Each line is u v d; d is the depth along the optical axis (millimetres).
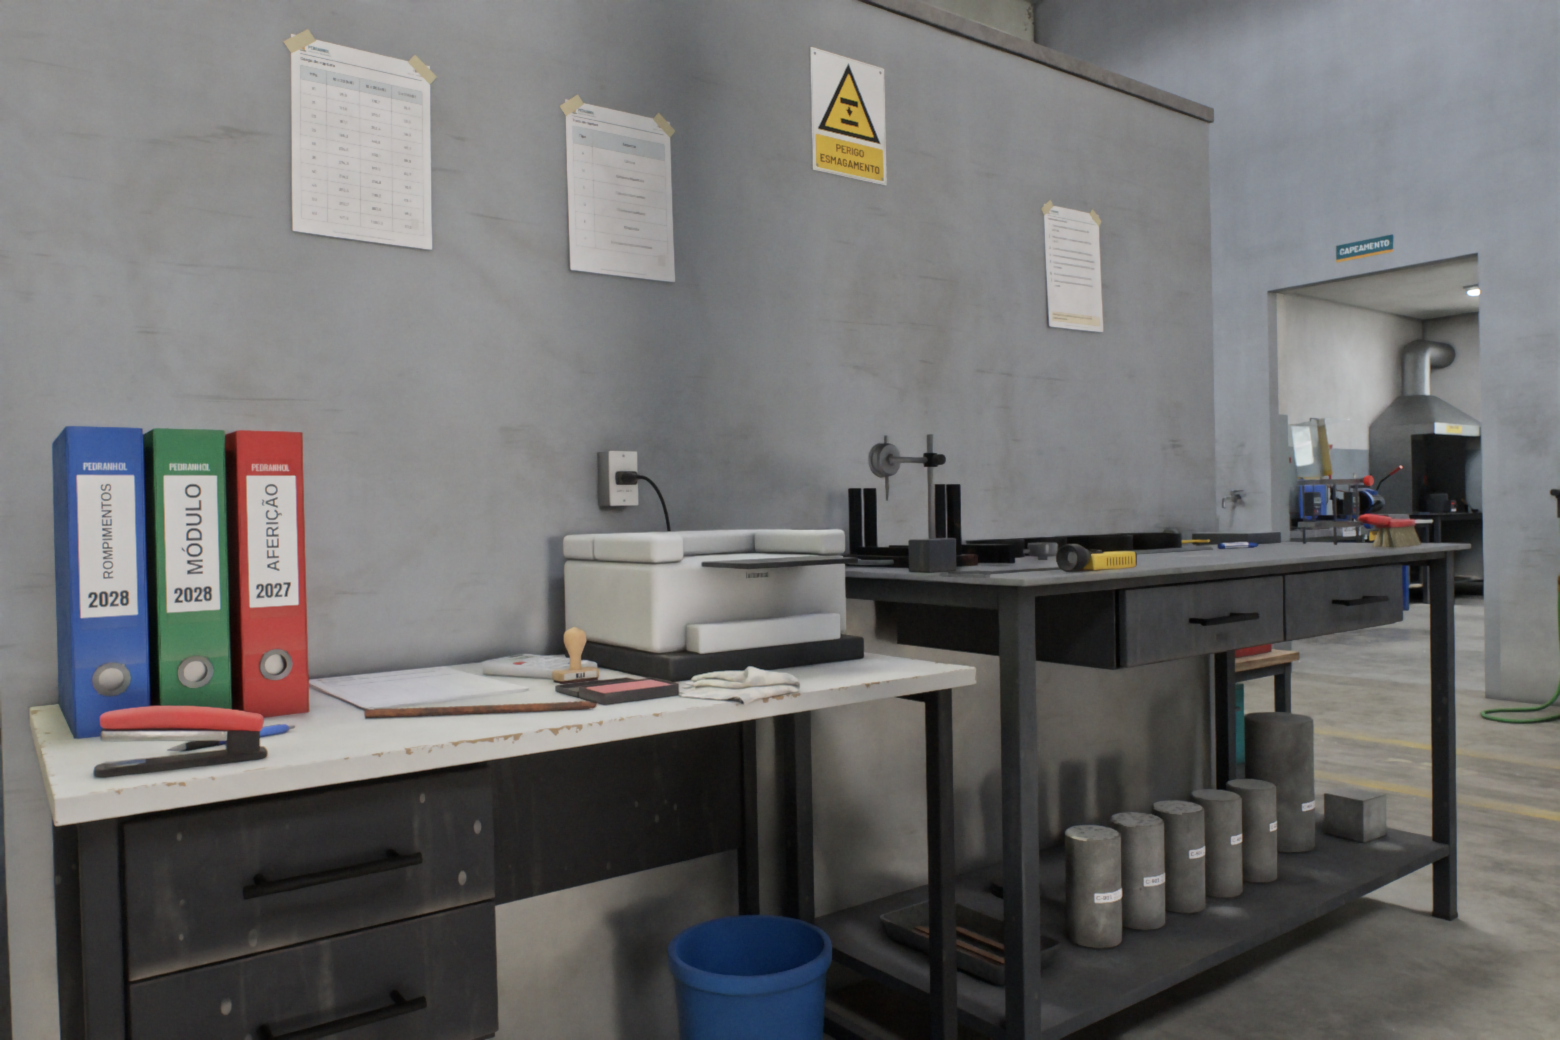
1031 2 7500
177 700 1252
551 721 1248
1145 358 2877
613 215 1942
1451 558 2528
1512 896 2668
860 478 2287
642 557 1575
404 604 1723
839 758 2249
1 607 1411
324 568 1651
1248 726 2553
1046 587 1676
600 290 1930
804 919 2099
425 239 1740
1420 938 2427
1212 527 3059
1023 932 1640
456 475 1774
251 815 1060
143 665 1232
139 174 1507
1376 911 2596
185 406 1540
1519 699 5229
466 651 1782
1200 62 6517
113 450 1216
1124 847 2066
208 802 1005
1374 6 5695
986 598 1687
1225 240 6417
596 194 1923
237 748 1067
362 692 1459
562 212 1887
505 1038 1817
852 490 2136
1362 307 10700
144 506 1234
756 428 2129
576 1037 1894
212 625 1275
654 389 1994
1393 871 2355
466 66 1786
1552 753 4155
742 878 2029
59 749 1138
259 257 1599
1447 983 2195
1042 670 2626
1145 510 2873
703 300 2058
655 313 1996
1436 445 11396
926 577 1761
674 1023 2011
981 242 2508
